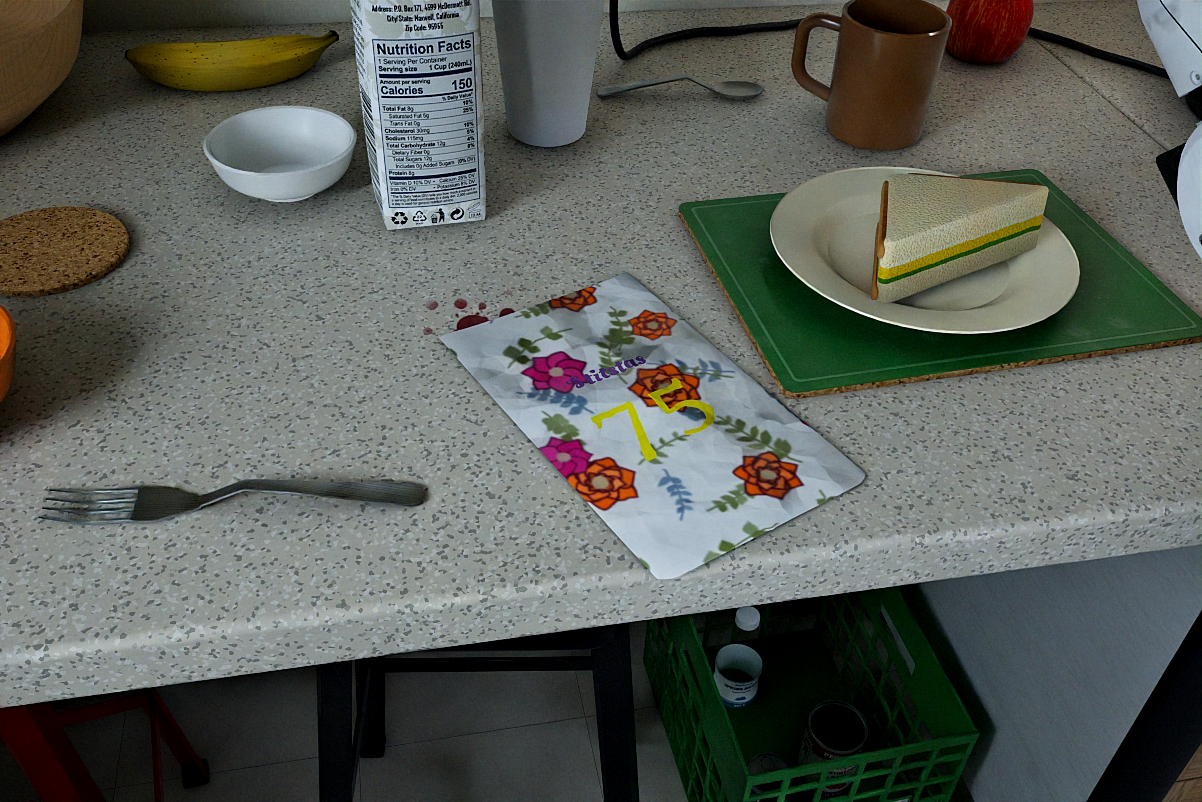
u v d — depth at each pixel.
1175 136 0.927
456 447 0.607
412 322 0.690
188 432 0.607
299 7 1.026
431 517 0.567
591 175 0.838
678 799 1.455
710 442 0.616
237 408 0.623
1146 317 0.716
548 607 0.544
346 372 0.651
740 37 1.046
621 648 0.915
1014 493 0.597
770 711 1.553
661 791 1.463
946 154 0.887
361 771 1.467
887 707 1.458
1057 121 0.939
